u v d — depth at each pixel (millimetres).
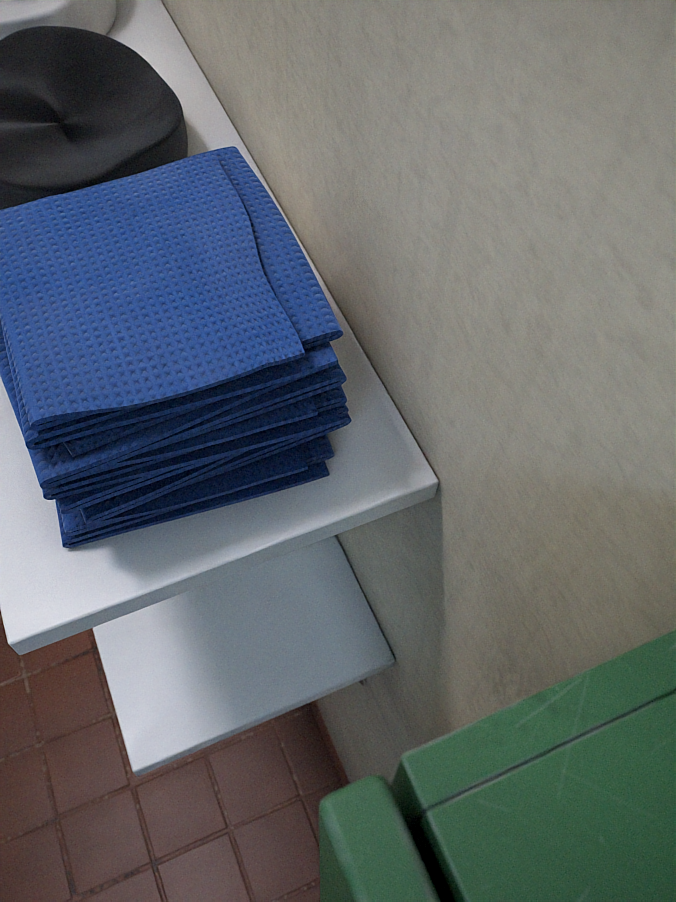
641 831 165
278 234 443
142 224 437
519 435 370
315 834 1617
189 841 1605
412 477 489
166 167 463
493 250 335
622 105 235
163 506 456
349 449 499
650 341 259
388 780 1073
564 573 373
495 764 172
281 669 767
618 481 304
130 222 439
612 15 227
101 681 1776
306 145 516
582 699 179
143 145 583
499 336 356
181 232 432
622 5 222
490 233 333
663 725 176
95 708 1743
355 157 445
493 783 169
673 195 228
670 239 235
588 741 174
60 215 444
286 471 469
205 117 676
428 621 622
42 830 1612
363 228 470
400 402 511
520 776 170
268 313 406
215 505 472
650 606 313
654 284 248
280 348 395
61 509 411
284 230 445
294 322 410
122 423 388
